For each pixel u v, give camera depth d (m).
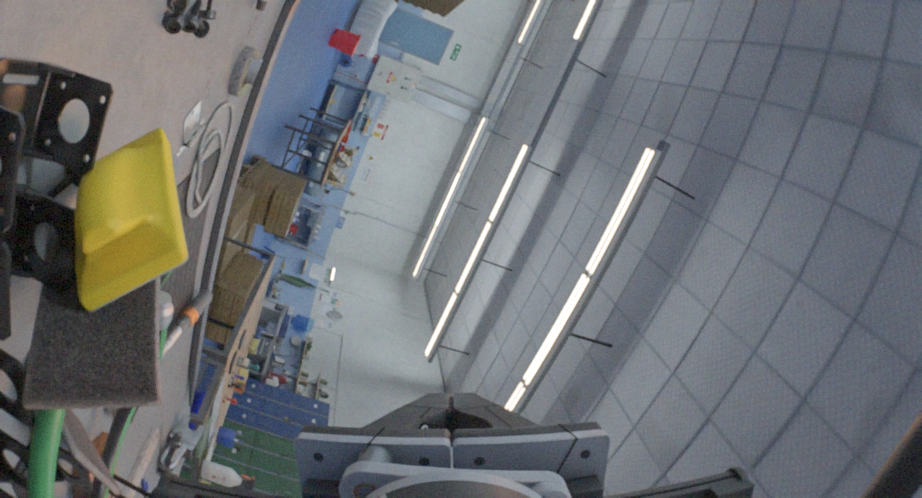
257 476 4.313
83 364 0.169
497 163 10.049
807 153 2.872
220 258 3.402
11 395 0.189
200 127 0.469
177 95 0.381
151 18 0.264
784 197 3.015
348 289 10.156
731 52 4.005
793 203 2.914
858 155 2.388
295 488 4.422
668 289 4.008
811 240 2.671
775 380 2.590
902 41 2.021
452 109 10.680
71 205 0.245
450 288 10.088
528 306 6.510
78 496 0.294
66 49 0.177
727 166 3.733
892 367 1.757
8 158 0.116
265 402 5.429
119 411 0.357
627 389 4.035
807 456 2.096
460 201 11.417
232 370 2.264
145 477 0.592
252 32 0.533
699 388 3.243
